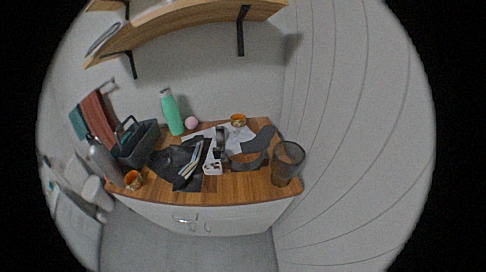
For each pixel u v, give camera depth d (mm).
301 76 371
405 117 51
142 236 738
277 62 469
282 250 571
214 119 633
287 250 495
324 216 269
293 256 405
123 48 263
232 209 355
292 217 504
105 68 345
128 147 398
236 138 509
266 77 513
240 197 312
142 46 352
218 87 531
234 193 322
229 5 192
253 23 359
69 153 501
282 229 625
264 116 641
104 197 772
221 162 347
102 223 648
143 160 400
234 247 770
